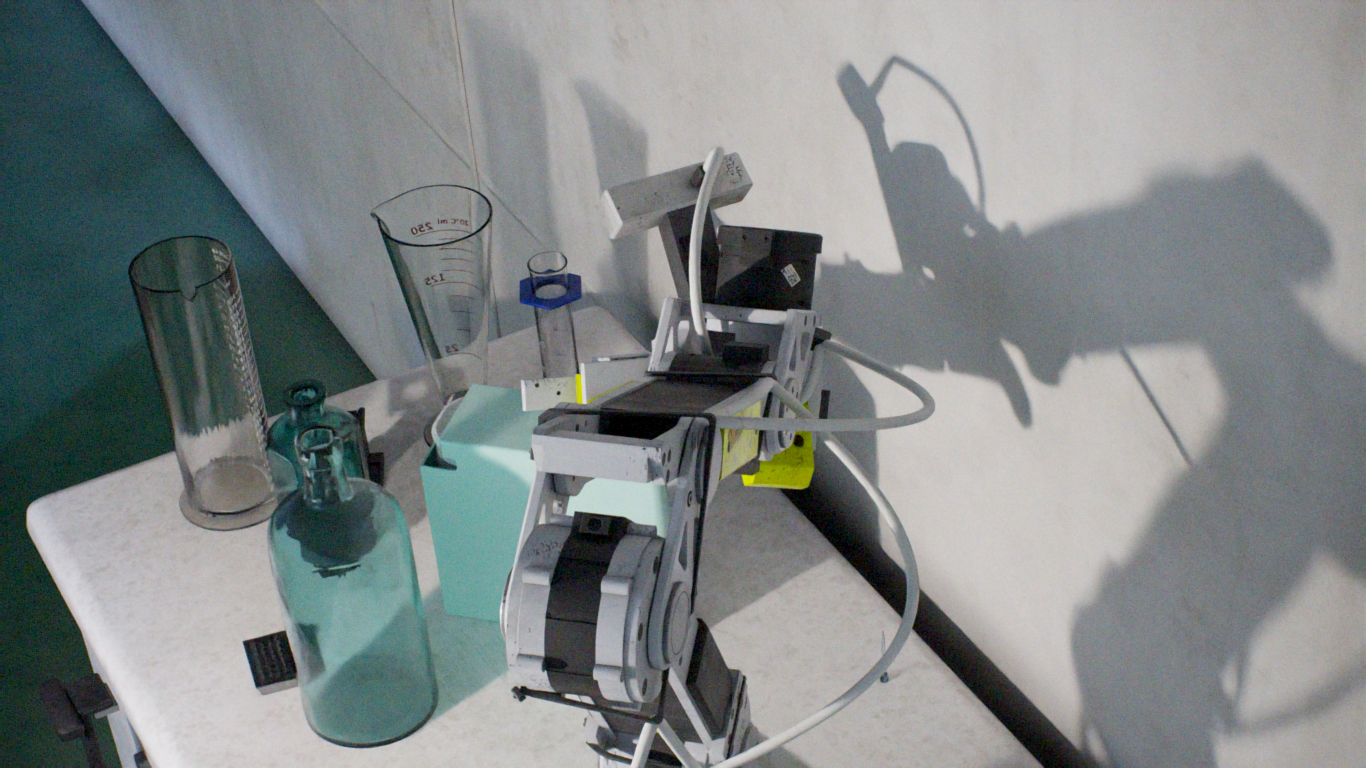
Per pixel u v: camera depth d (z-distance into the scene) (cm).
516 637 119.5
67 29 375.9
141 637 177.3
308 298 314.9
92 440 294.5
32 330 313.4
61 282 321.6
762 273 148.5
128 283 320.3
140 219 332.3
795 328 142.0
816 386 149.6
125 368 305.6
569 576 119.1
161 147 346.7
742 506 184.3
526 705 169.2
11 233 331.7
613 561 119.3
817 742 164.6
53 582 274.5
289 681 171.4
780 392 137.4
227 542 185.0
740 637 173.1
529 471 165.8
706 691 131.1
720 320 150.0
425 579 180.2
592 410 123.8
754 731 141.7
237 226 329.3
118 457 291.5
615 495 164.9
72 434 295.7
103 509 189.0
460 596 175.4
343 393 199.0
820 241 150.2
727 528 182.5
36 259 326.2
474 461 166.7
